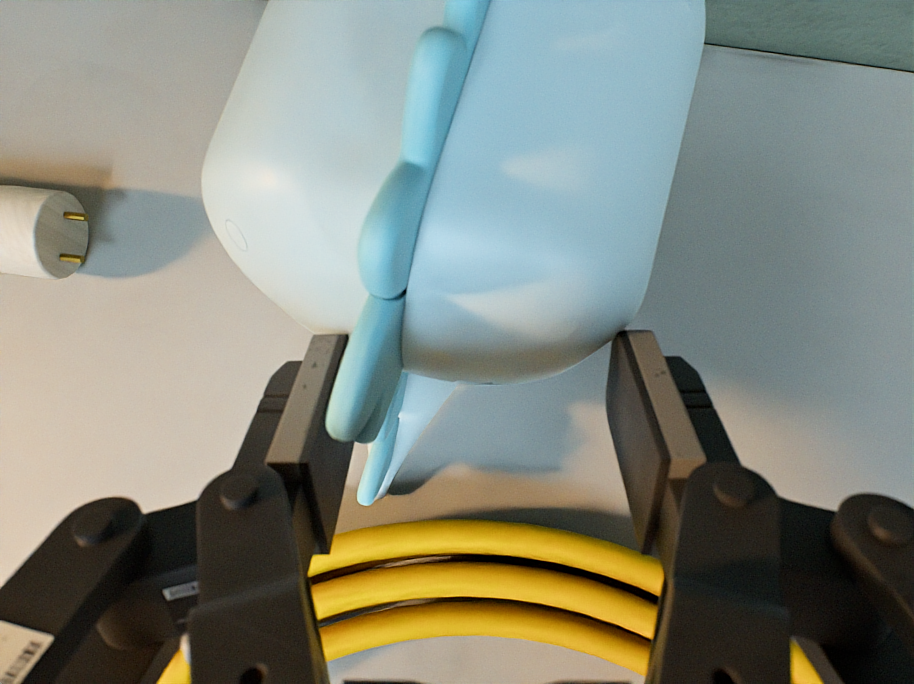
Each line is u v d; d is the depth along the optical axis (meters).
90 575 0.078
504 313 0.106
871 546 0.078
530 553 0.170
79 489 0.188
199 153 0.210
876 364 0.198
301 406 0.106
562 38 0.105
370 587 0.167
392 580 0.168
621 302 0.111
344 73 0.103
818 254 0.205
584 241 0.101
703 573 0.076
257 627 0.066
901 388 0.197
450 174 0.100
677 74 0.115
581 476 0.191
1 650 0.070
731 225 0.207
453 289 0.104
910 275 0.204
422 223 0.100
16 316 0.198
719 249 0.205
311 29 0.107
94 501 0.088
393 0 0.106
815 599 0.083
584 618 0.177
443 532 0.170
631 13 0.108
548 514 0.188
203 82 0.215
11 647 0.070
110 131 0.211
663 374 0.109
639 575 0.168
